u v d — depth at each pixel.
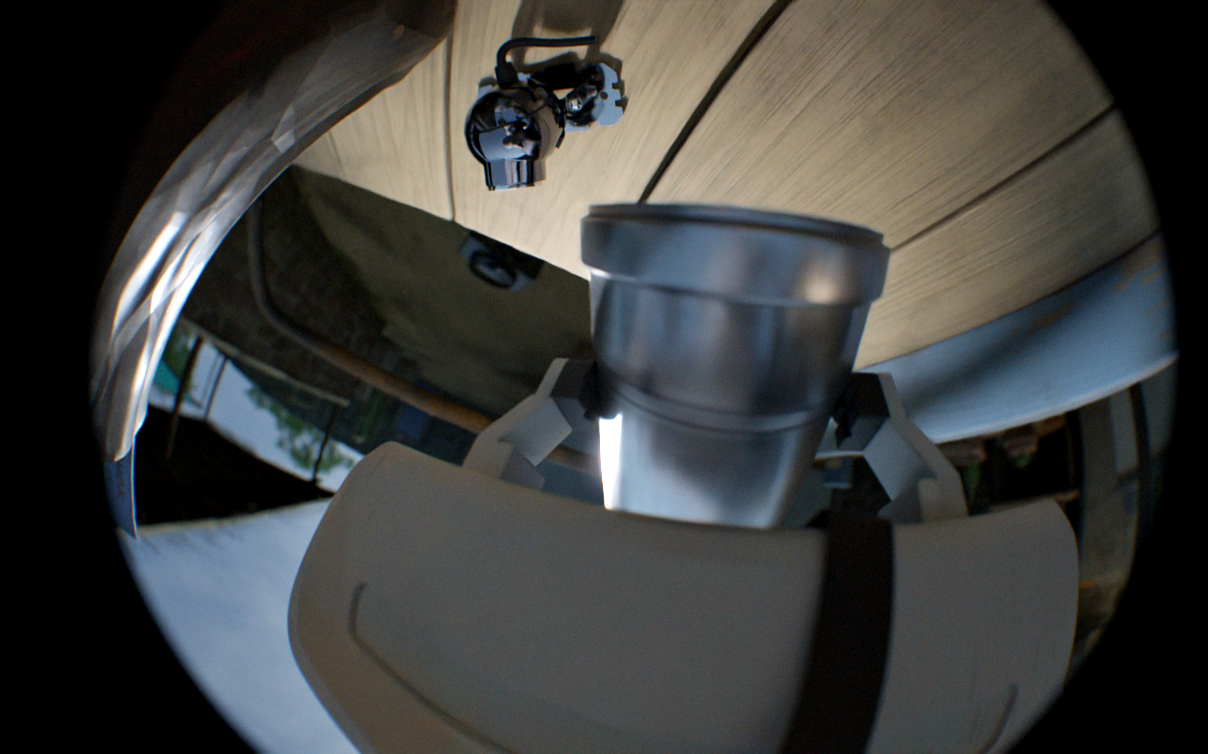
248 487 1.241
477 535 0.053
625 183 0.153
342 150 0.146
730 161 0.125
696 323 0.057
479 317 2.370
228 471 1.278
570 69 0.098
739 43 0.076
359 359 0.306
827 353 0.057
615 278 0.062
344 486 0.062
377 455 0.071
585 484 1.965
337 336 2.372
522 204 0.183
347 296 2.338
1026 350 0.099
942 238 0.109
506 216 0.196
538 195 0.174
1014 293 0.103
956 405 0.144
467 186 0.175
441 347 3.599
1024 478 1.035
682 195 0.150
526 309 2.026
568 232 0.199
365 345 3.010
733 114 0.104
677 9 0.069
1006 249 0.088
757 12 0.062
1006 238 0.083
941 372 0.163
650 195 0.158
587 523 0.053
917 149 0.081
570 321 2.015
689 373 0.062
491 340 2.777
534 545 0.050
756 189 0.134
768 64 0.079
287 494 1.746
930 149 0.077
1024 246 0.078
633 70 0.096
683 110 0.109
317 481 2.475
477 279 1.822
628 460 0.086
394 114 0.122
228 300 0.883
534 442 0.090
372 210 1.360
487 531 0.053
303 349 1.870
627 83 0.102
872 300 0.053
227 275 0.820
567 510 0.055
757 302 0.052
